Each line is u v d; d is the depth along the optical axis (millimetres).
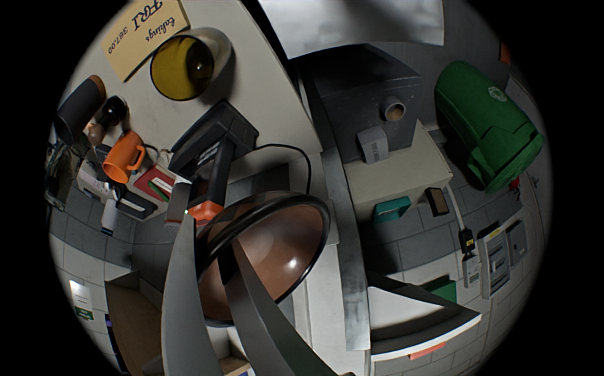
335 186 309
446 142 988
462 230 691
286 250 172
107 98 99
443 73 581
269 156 351
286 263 174
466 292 497
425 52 513
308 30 184
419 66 626
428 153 646
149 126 206
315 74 548
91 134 77
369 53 503
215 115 207
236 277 67
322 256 264
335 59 564
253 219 73
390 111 500
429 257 769
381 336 205
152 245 559
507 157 270
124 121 166
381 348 169
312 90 488
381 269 888
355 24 165
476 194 717
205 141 213
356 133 610
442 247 747
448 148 962
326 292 233
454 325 115
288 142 318
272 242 158
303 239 169
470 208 718
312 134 303
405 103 457
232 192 424
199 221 175
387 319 220
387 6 110
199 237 74
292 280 169
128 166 186
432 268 726
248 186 407
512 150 226
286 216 144
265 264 162
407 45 516
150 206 471
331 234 266
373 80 406
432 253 769
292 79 463
